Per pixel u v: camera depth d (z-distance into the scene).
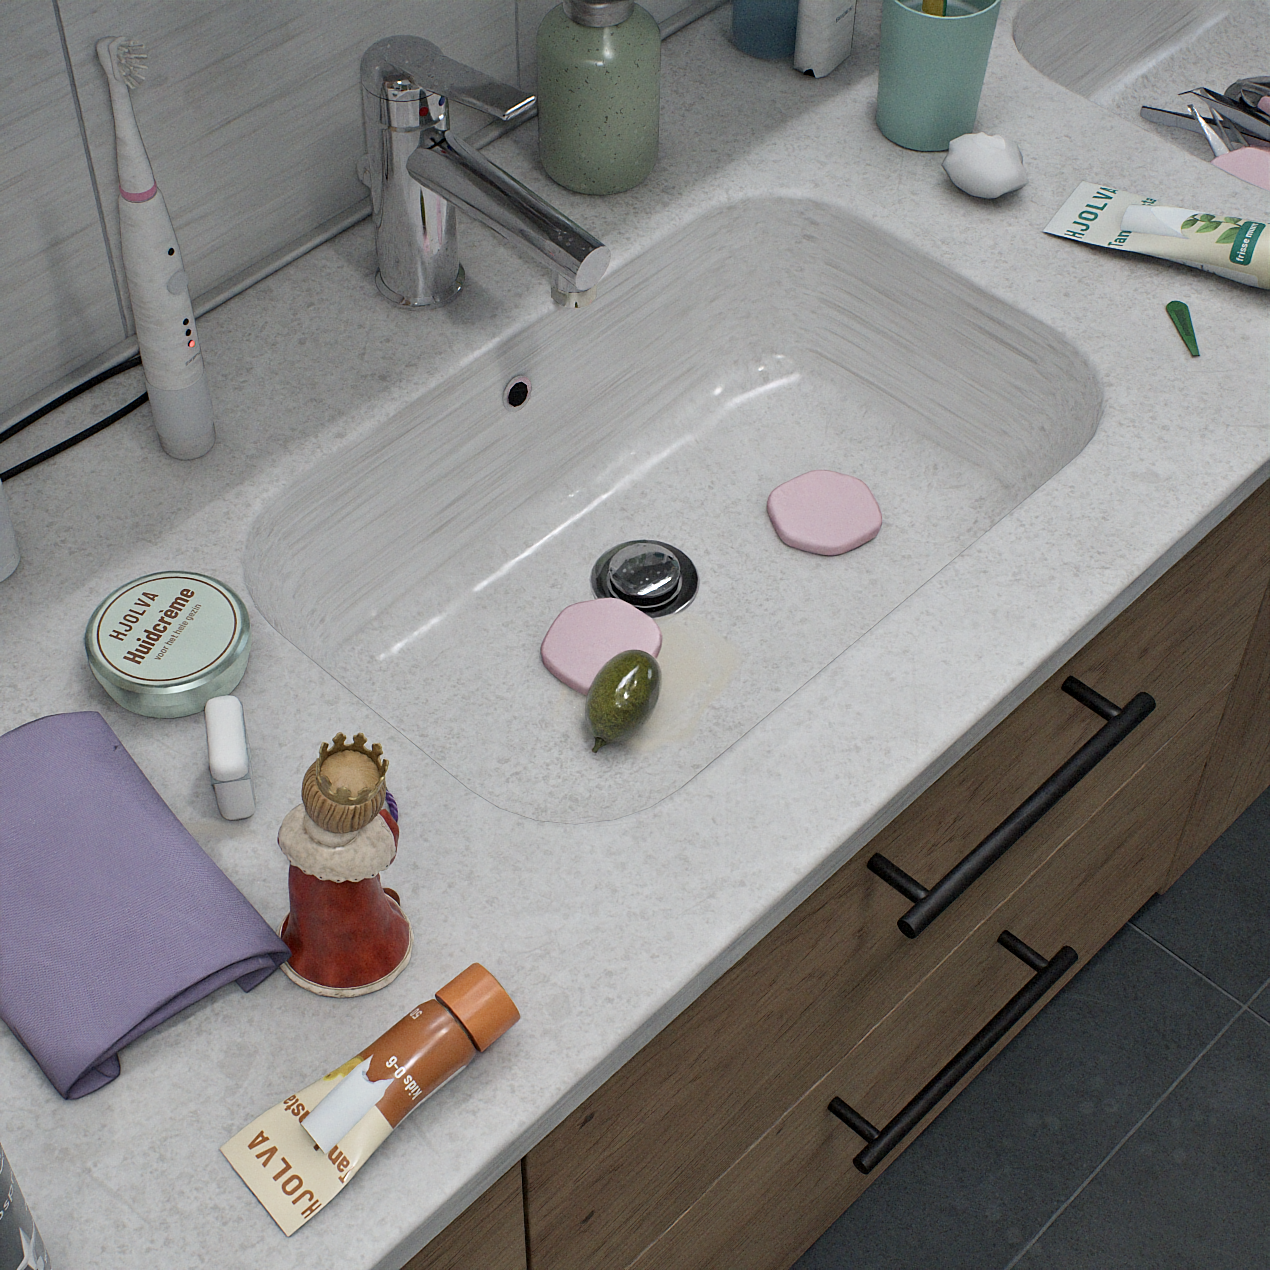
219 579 1.105
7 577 1.104
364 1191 0.890
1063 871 1.382
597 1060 0.933
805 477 1.307
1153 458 1.171
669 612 1.245
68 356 1.186
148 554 1.116
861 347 1.339
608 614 1.231
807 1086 1.225
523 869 0.994
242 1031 0.937
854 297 1.330
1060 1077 1.897
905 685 1.067
